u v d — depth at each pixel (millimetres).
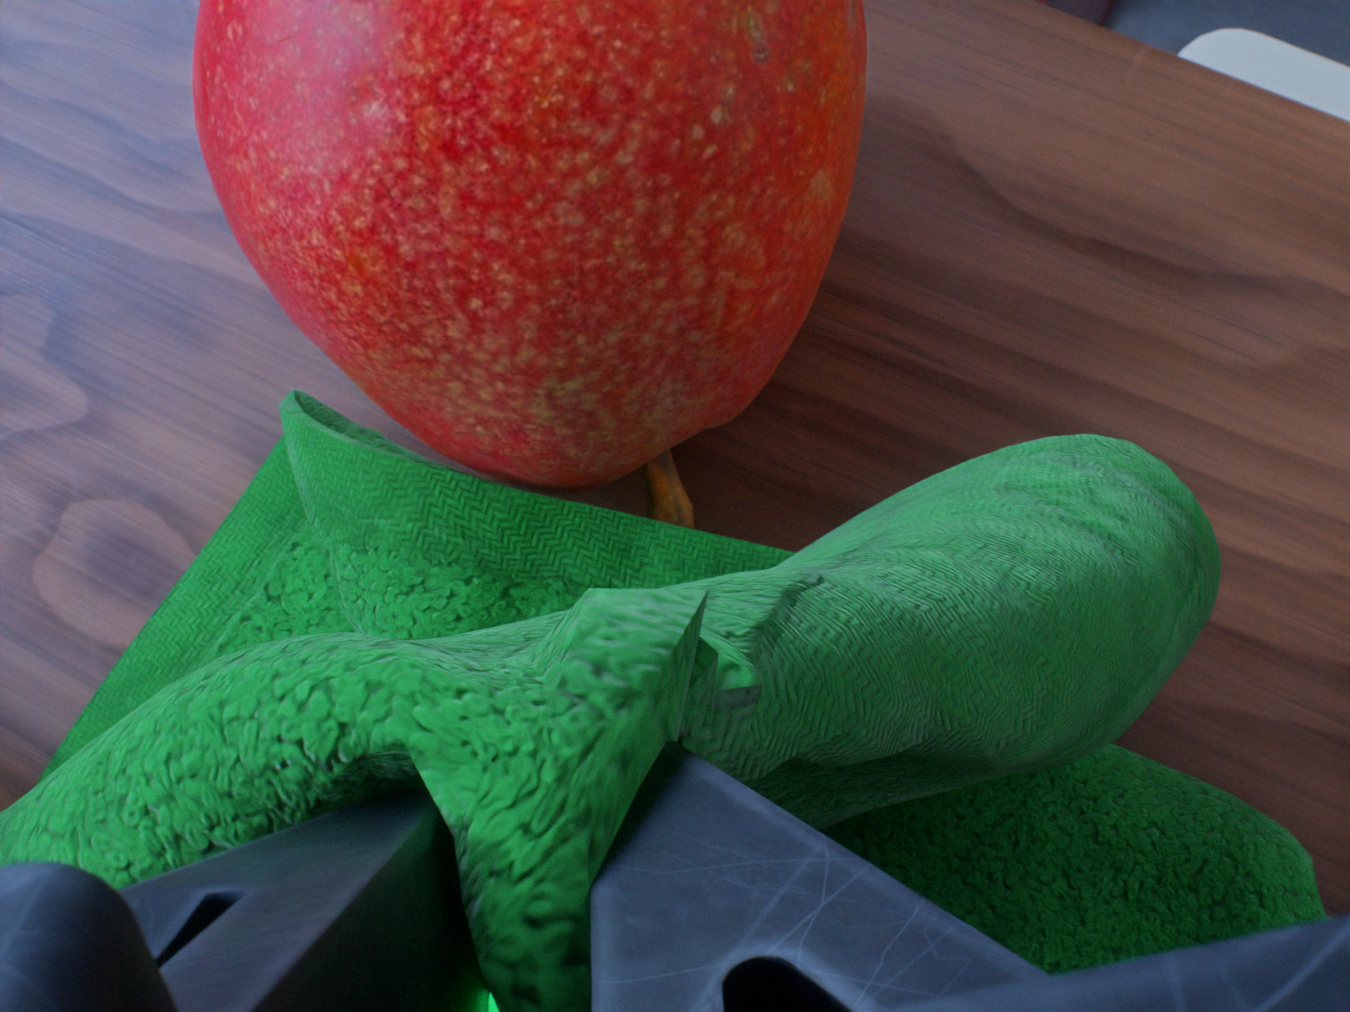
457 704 81
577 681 84
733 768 98
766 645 100
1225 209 230
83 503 236
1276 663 209
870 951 72
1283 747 206
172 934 69
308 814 87
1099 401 223
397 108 173
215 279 245
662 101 174
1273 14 1110
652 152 176
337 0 174
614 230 178
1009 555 139
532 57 171
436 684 82
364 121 175
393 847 72
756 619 102
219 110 187
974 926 183
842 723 104
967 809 192
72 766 98
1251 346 223
